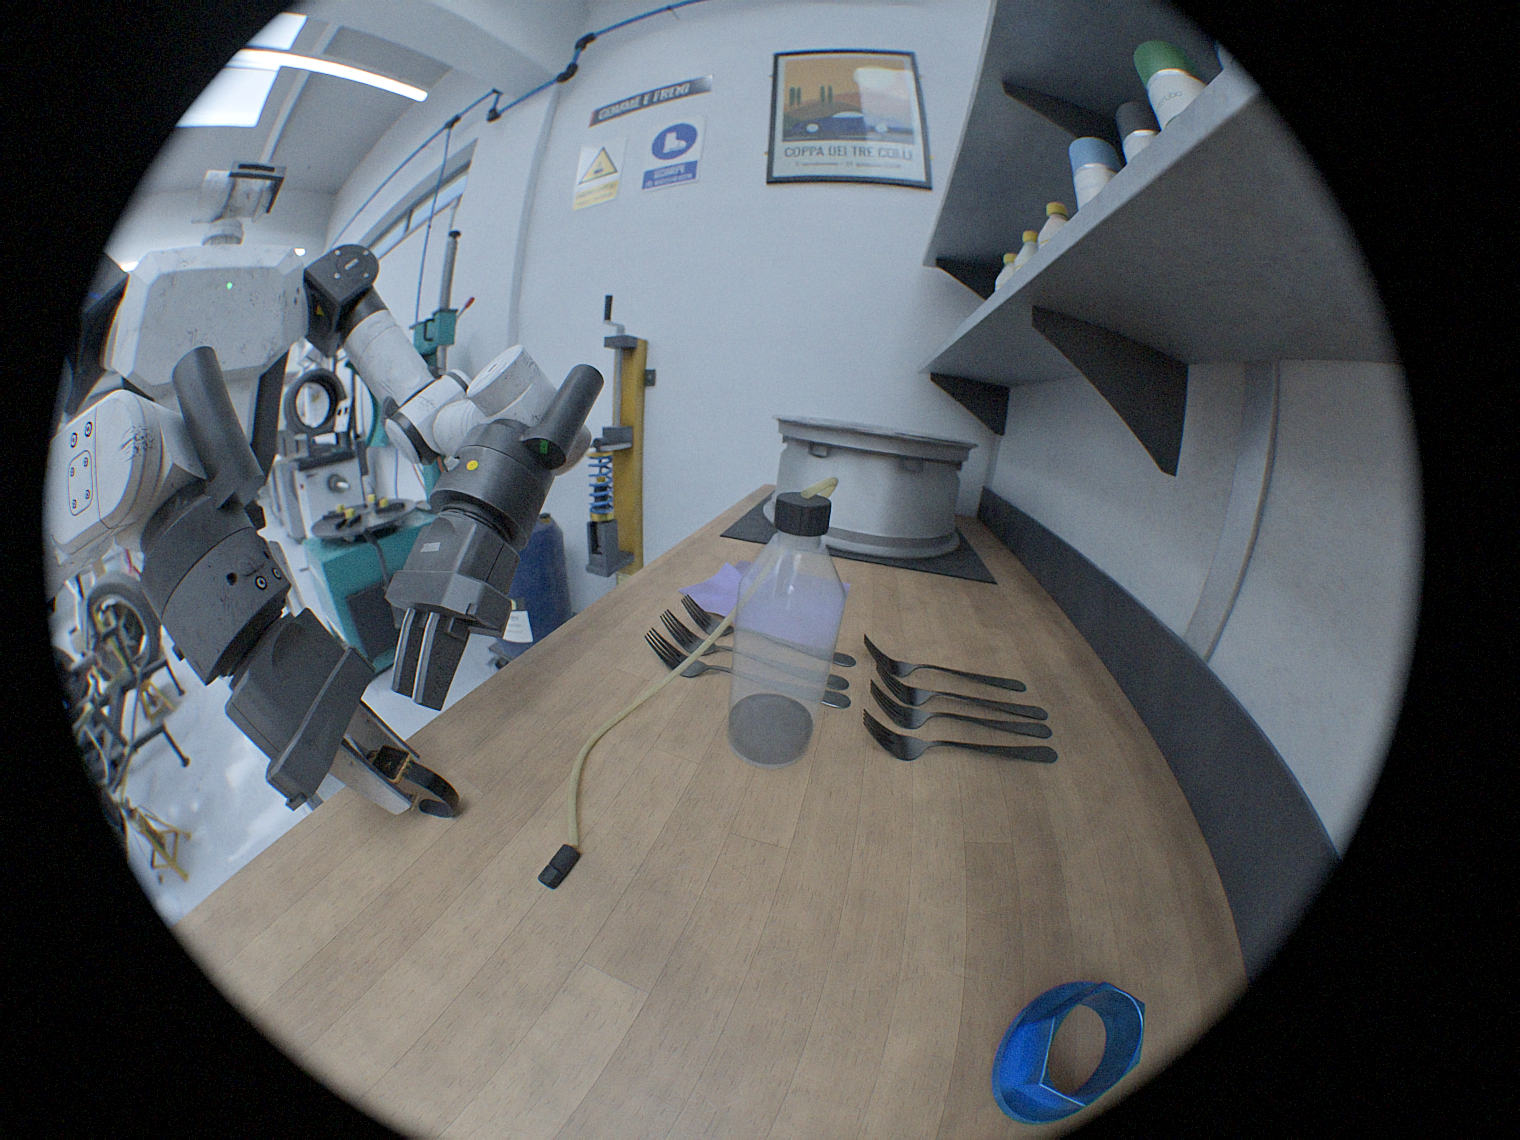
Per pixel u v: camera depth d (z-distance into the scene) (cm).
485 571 21.9
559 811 19.6
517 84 83.8
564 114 100.5
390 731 16.3
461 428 34.4
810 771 25.0
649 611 45.7
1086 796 17.9
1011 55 11.4
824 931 13.2
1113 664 31.8
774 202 96.6
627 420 129.4
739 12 61.1
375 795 12.8
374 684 117.2
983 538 83.7
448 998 5.4
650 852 17.9
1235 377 13.9
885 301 97.6
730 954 11.9
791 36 64.0
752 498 103.0
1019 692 31.8
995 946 9.7
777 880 16.6
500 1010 6.0
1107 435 42.0
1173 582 25.3
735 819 20.9
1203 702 15.1
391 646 127.2
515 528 25.5
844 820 20.7
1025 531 68.2
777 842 19.2
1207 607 18.4
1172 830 10.7
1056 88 12.7
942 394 100.7
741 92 81.7
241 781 39.2
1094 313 22.7
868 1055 5.4
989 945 9.9
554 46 71.4
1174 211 5.7
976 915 12.2
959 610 49.3
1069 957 6.7
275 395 22.0
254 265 11.3
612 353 131.1
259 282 13.0
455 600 18.7
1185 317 13.5
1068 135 19.4
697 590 51.6
